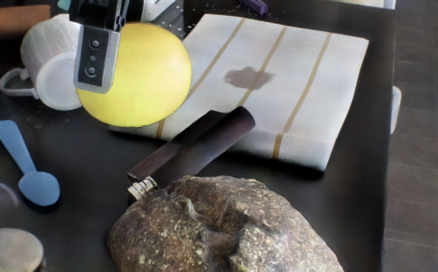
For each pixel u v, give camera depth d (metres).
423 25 3.436
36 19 0.927
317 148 0.714
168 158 0.639
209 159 0.611
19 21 0.921
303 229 0.526
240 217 0.506
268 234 0.503
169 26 1.004
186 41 0.953
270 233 0.504
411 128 2.608
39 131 0.758
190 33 0.977
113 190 0.677
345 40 0.974
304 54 0.934
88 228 0.628
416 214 2.175
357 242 0.629
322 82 0.865
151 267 0.500
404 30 3.371
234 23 1.002
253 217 0.506
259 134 0.732
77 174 0.696
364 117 0.815
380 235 0.638
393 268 1.965
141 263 0.507
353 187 0.699
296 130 0.769
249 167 0.720
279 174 0.712
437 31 3.383
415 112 2.710
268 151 0.722
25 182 0.664
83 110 0.799
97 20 0.381
